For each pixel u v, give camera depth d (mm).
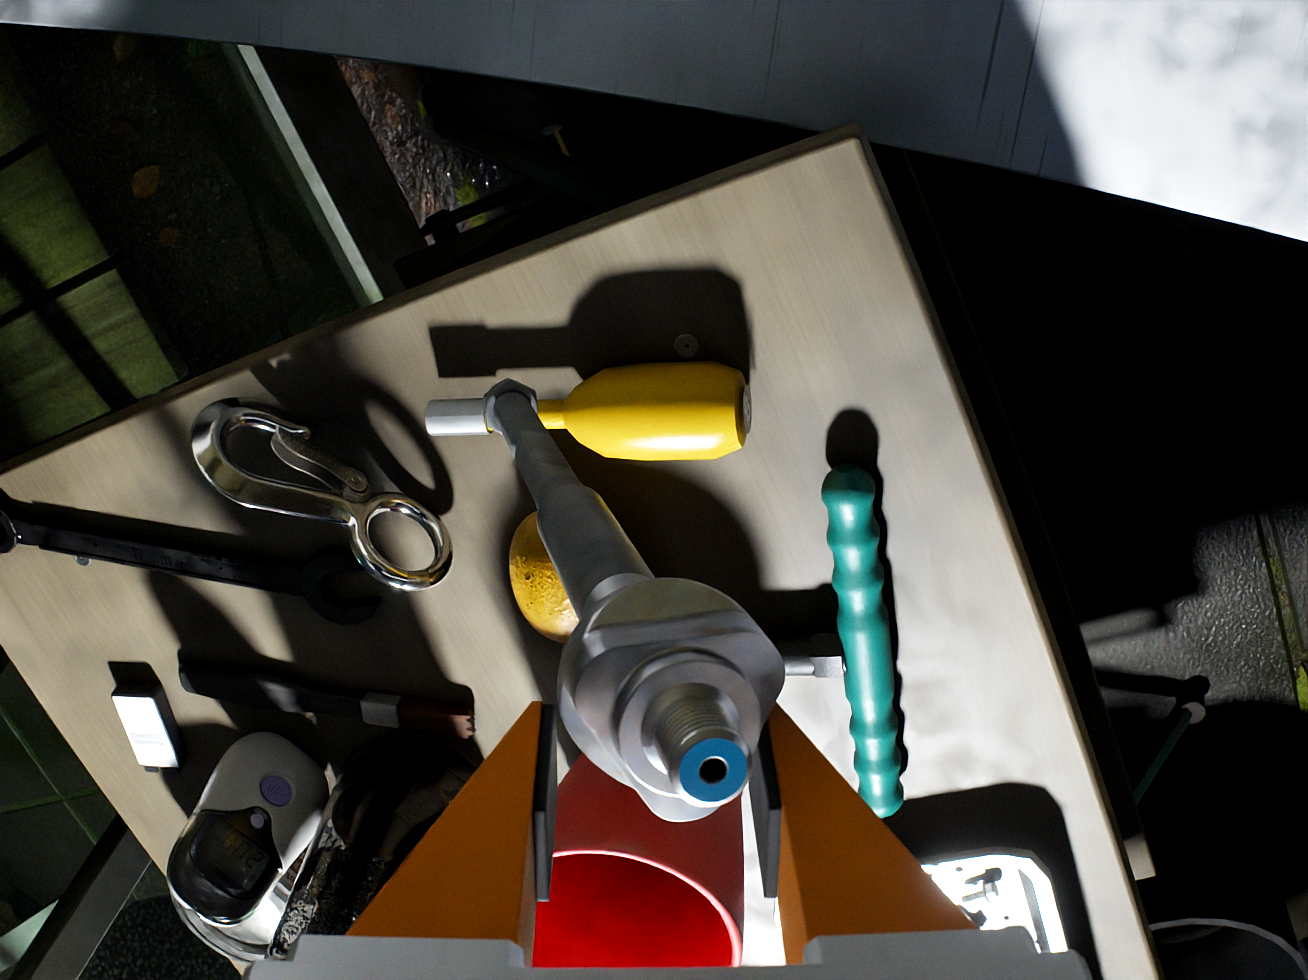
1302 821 1538
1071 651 1134
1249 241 1235
